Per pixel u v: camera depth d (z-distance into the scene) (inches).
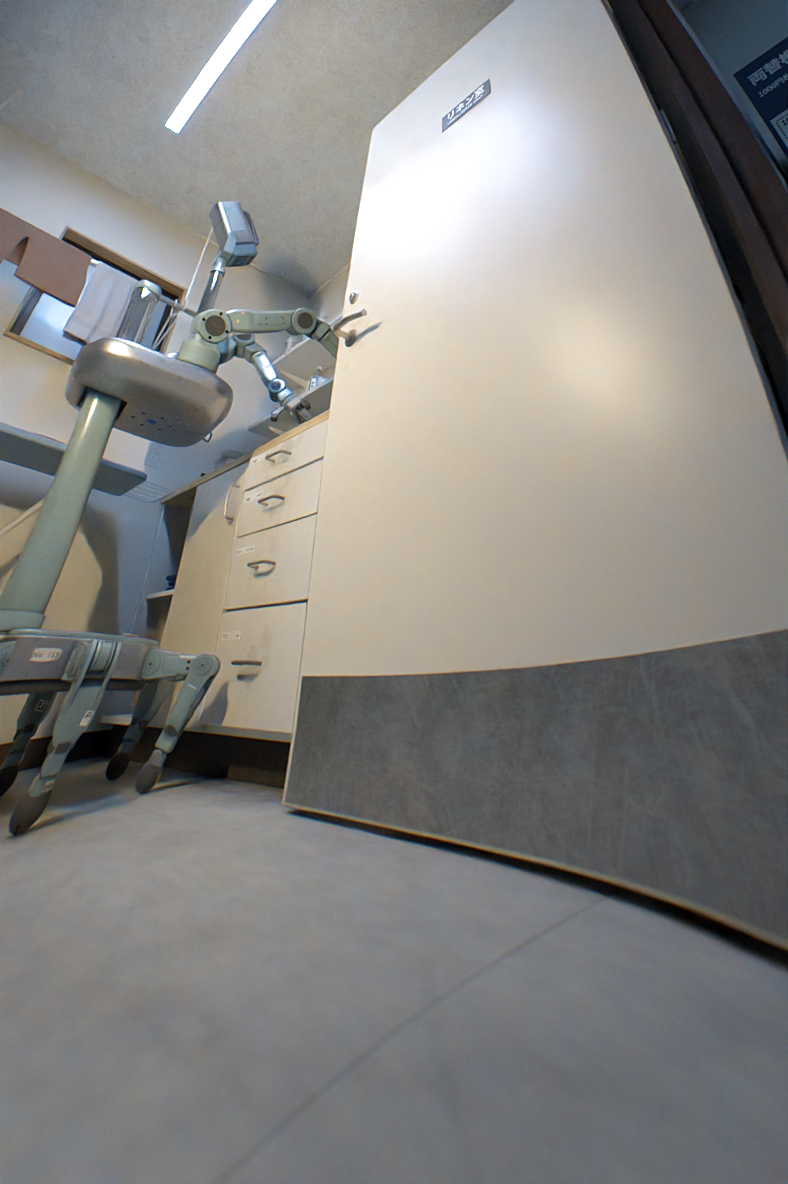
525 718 24.83
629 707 21.89
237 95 96.82
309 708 35.39
